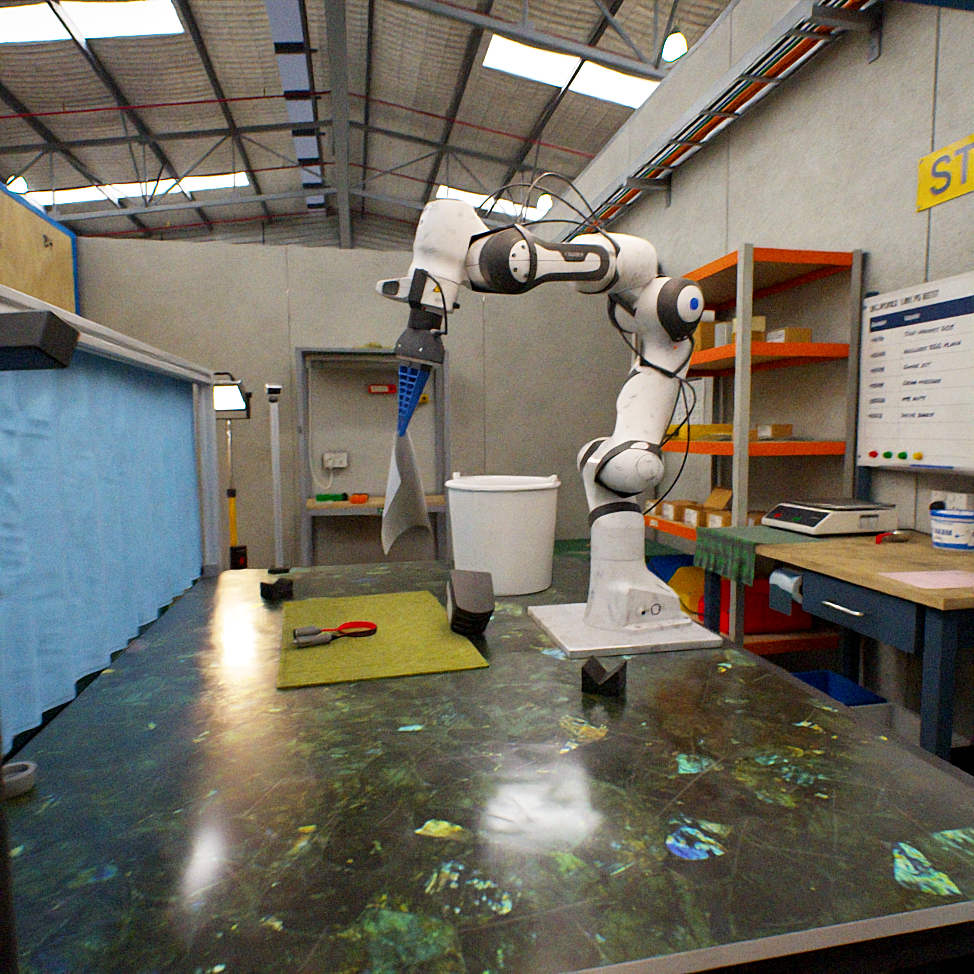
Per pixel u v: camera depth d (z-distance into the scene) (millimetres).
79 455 1149
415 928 567
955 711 1996
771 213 2802
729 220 3112
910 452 2065
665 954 537
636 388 1340
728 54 3085
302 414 3100
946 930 605
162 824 720
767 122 2812
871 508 2063
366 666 1186
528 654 1255
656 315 1279
